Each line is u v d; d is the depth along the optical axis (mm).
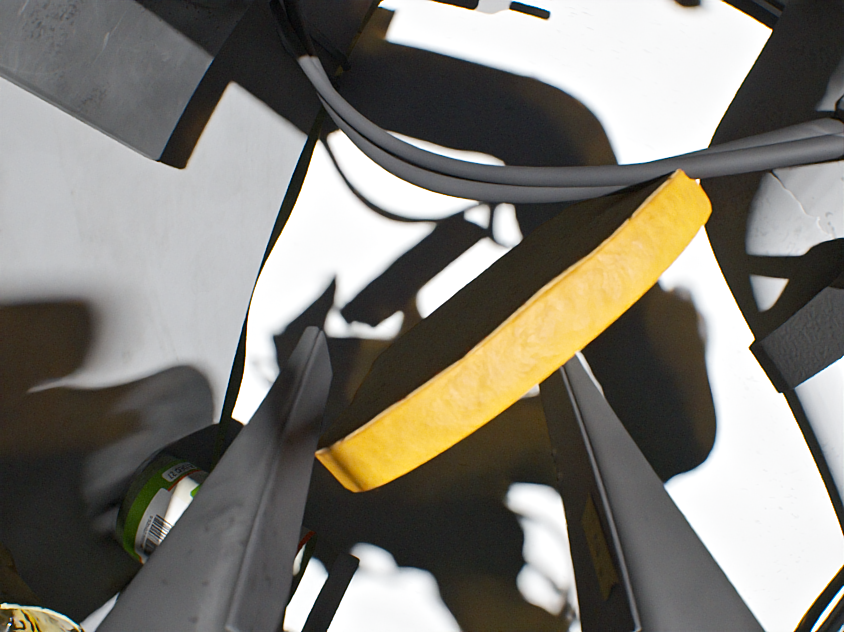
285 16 147
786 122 72
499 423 283
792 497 249
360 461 83
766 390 261
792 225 83
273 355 314
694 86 247
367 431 80
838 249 75
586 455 67
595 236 80
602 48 256
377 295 292
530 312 72
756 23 225
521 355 74
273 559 59
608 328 278
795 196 78
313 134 403
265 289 299
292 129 258
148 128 136
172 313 217
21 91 80
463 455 299
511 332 73
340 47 260
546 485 290
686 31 245
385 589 309
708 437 261
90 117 106
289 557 67
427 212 292
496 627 297
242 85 192
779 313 98
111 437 191
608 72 255
